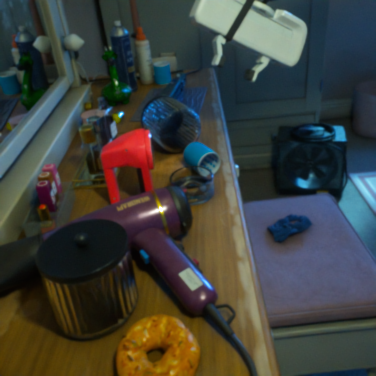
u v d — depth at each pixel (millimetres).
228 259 581
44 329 503
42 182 650
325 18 1916
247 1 667
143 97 1189
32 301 542
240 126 2173
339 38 2569
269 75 2036
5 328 510
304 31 717
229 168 802
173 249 547
